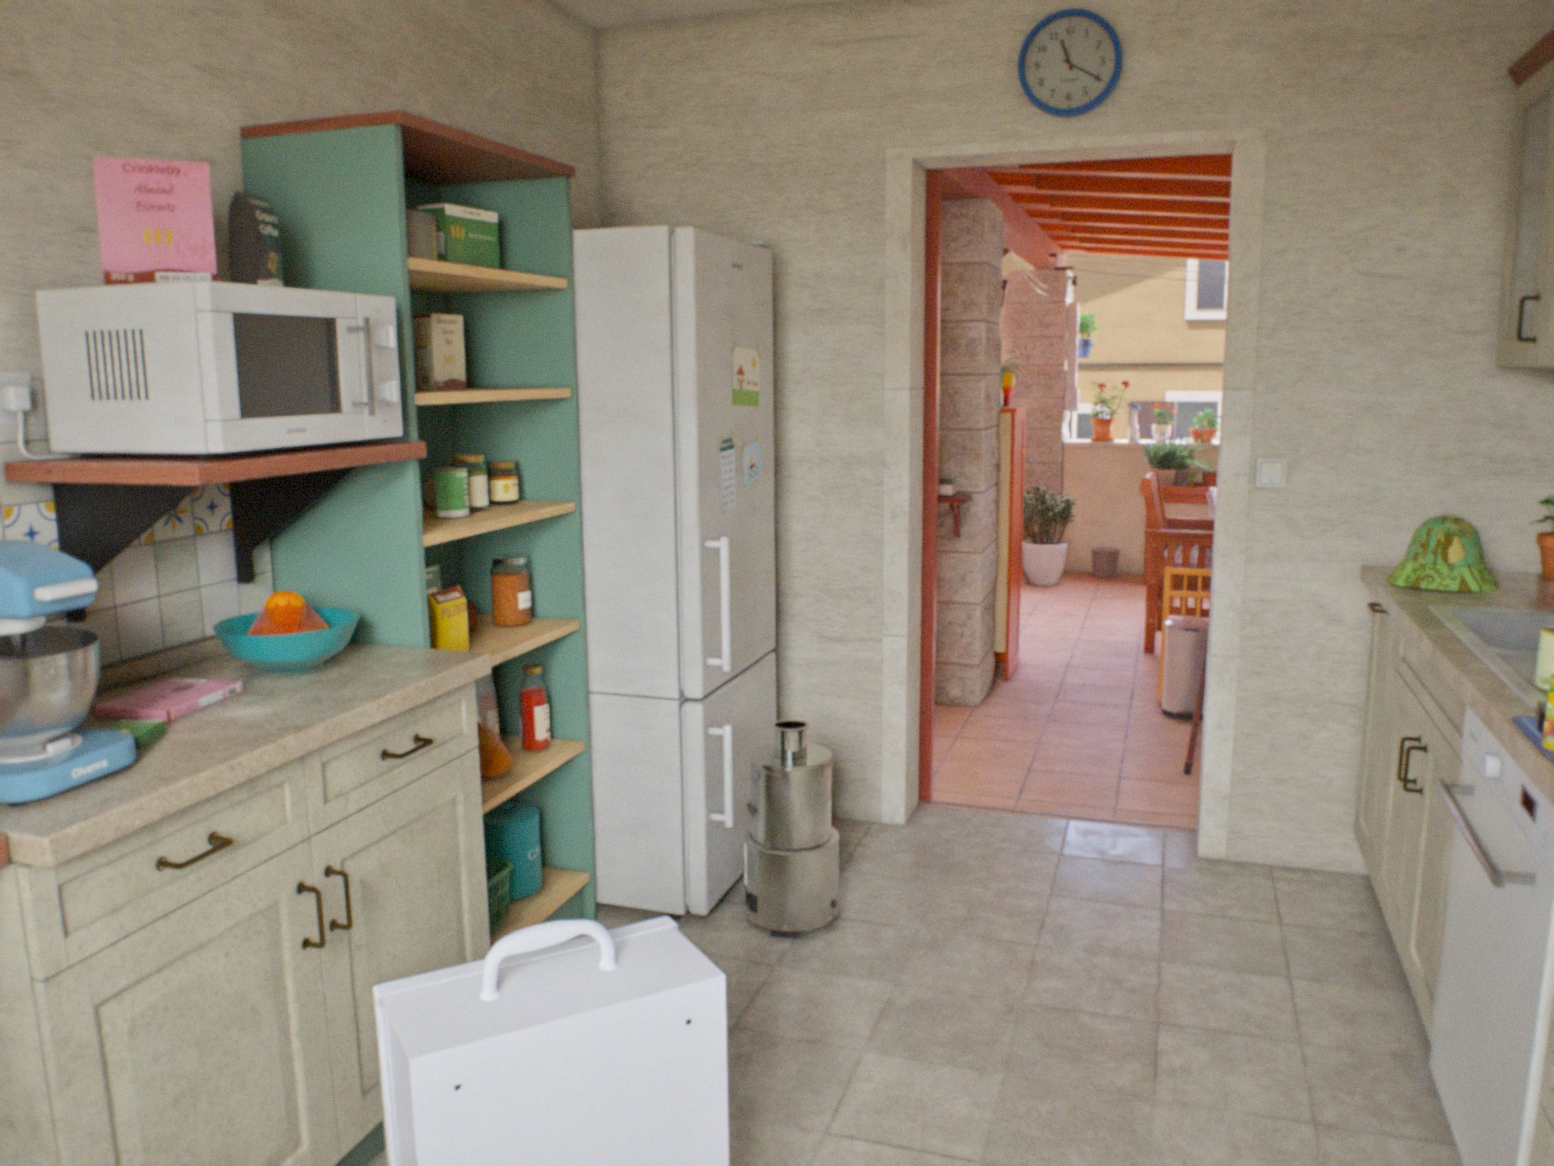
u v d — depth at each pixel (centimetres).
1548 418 306.7
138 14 207.5
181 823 165.2
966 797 407.7
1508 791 185.2
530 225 288.9
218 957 173.2
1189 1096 237.3
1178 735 473.7
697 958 177.5
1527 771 168.2
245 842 178.3
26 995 145.9
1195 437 798.0
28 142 188.8
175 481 176.1
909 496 365.3
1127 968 289.4
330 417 203.0
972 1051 254.7
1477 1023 195.7
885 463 364.8
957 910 322.2
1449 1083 210.9
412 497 233.5
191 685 202.2
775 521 379.5
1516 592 285.5
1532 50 274.6
